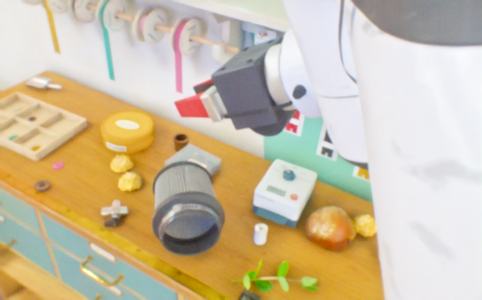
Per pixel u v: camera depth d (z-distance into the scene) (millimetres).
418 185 74
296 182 950
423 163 74
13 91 1319
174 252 830
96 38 1249
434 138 72
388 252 84
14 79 1608
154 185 915
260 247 894
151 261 851
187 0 803
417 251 71
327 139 929
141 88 1261
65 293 1414
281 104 389
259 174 1075
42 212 966
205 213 793
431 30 75
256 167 1096
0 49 1550
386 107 86
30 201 969
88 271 956
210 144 1161
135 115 1171
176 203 806
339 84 245
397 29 83
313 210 986
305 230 920
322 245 893
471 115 68
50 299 1394
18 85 1348
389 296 83
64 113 1206
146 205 971
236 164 1101
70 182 1016
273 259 871
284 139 1080
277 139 1092
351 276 849
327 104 262
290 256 880
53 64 1428
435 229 68
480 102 67
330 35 232
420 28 78
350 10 118
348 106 248
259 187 931
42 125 1165
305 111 377
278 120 400
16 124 1178
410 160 77
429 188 71
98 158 1091
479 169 64
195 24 953
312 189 993
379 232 93
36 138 1134
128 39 1183
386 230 85
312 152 1055
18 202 1045
